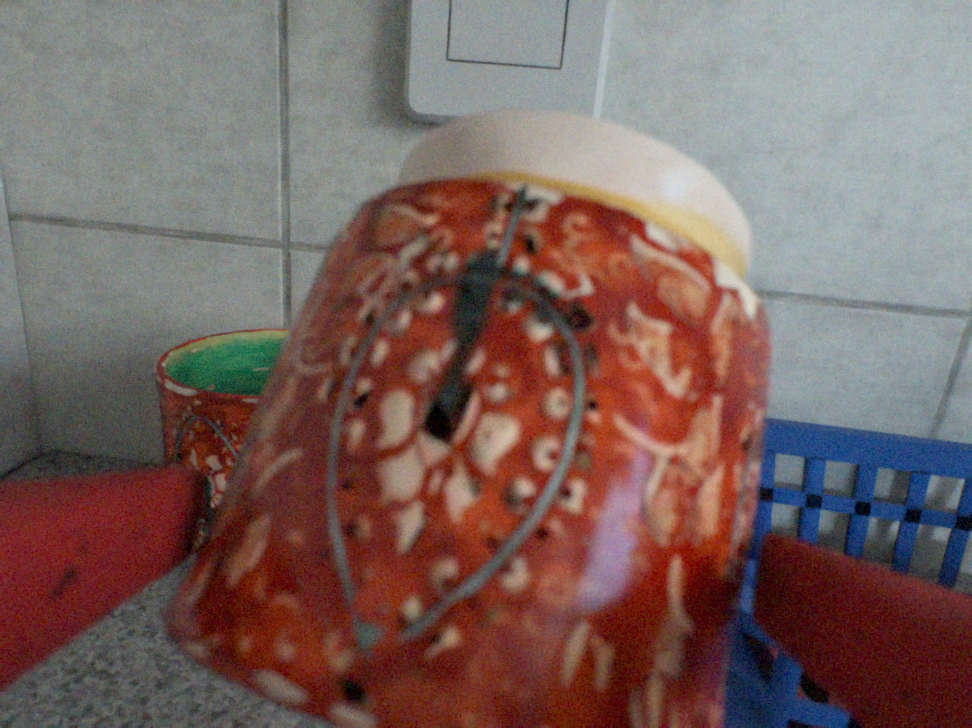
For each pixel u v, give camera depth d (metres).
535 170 0.102
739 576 0.095
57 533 0.065
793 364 0.304
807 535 0.284
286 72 0.290
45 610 0.064
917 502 0.275
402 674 0.070
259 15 0.284
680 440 0.085
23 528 0.061
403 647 0.071
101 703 0.212
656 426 0.083
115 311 0.335
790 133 0.274
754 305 0.101
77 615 0.070
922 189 0.275
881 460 0.274
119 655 0.231
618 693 0.075
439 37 0.266
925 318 0.291
